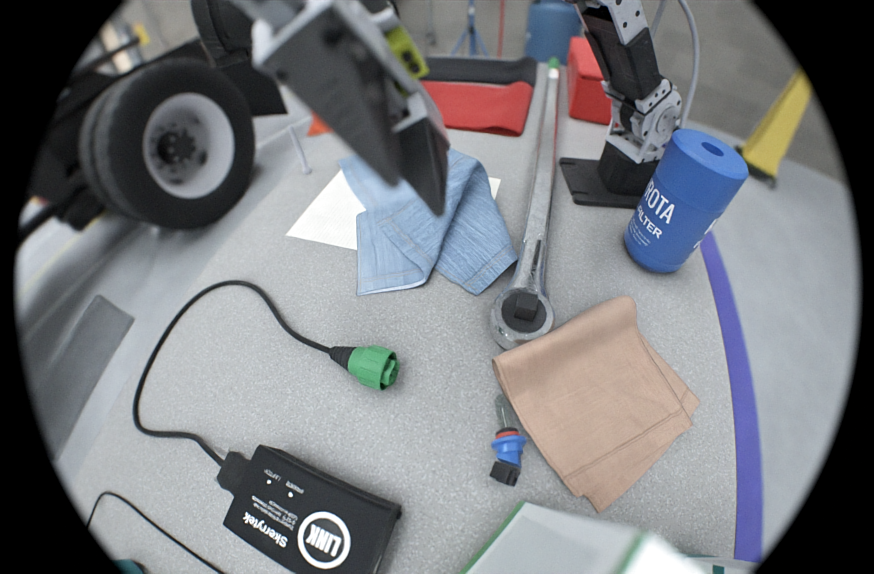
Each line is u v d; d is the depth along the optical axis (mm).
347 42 88
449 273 367
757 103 1800
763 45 1417
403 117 166
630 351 282
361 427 269
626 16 204
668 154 259
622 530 73
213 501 223
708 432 231
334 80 93
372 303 352
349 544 175
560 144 546
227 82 1404
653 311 319
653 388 257
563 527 113
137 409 276
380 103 113
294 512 188
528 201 444
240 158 1692
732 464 207
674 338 296
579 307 331
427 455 252
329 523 184
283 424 272
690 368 273
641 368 272
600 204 427
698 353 281
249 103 1944
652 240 315
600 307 286
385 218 414
